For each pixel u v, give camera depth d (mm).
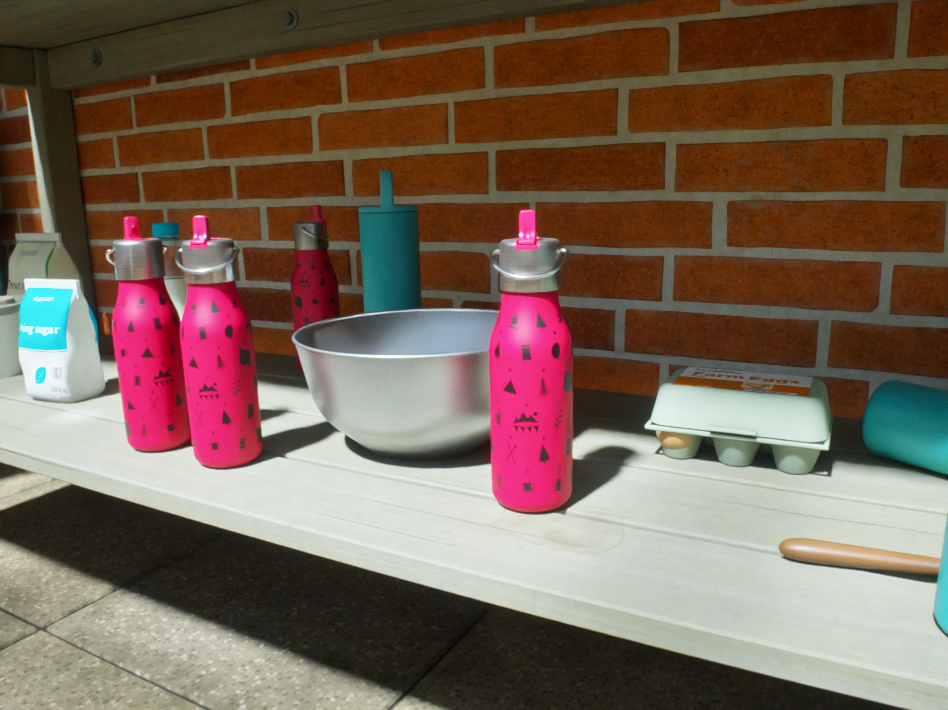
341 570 1109
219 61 1157
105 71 1255
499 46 954
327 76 1091
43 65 1323
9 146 1520
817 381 675
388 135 1060
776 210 835
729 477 643
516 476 571
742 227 857
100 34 1237
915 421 621
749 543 524
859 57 762
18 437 794
